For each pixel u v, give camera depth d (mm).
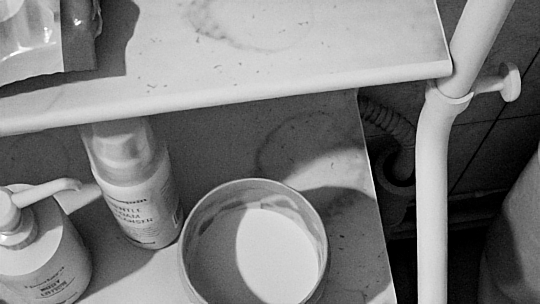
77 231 572
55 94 388
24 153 641
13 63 372
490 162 1142
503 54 837
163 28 402
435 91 434
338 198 636
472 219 1315
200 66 395
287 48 400
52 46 372
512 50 831
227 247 569
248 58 398
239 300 557
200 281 560
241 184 534
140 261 613
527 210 892
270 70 396
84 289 596
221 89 391
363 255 620
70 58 371
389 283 613
